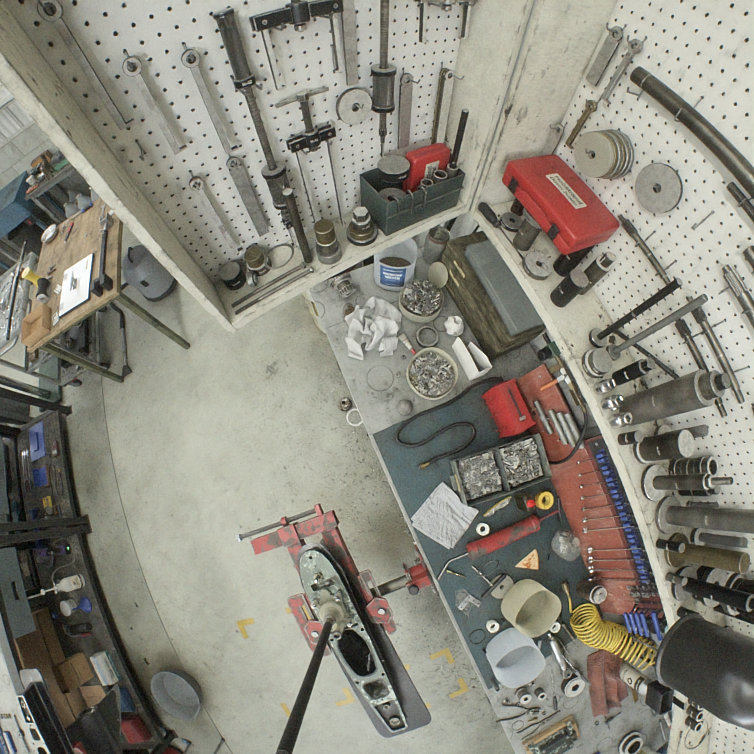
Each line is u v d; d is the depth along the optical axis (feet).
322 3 0.872
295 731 0.940
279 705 4.580
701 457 1.615
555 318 2.248
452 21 1.260
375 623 2.681
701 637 0.693
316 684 4.781
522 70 1.305
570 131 1.757
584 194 1.830
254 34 0.987
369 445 6.245
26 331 3.853
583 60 1.255
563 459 2.927
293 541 2.938
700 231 1.234
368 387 3.530
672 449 1.566
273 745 4.219
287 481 6.030
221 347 6.834
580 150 1.545
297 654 4.986
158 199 1.447
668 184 1.248
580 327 2.230
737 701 0.427
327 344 6.842
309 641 2.612
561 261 2.251
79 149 0.697
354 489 6.001
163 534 5.622
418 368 3.472
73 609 4.181
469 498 3.052
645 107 1.148
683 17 0.661
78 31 0.538
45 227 6.411
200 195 1.539
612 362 2.150
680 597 1.540
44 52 0.517
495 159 2.028
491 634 2.730
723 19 0.533
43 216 7.197
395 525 5.801
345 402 6.396
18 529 3.638
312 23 1.020
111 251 4.401
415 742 4.316
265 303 2.271
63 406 6.125
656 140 1.210
